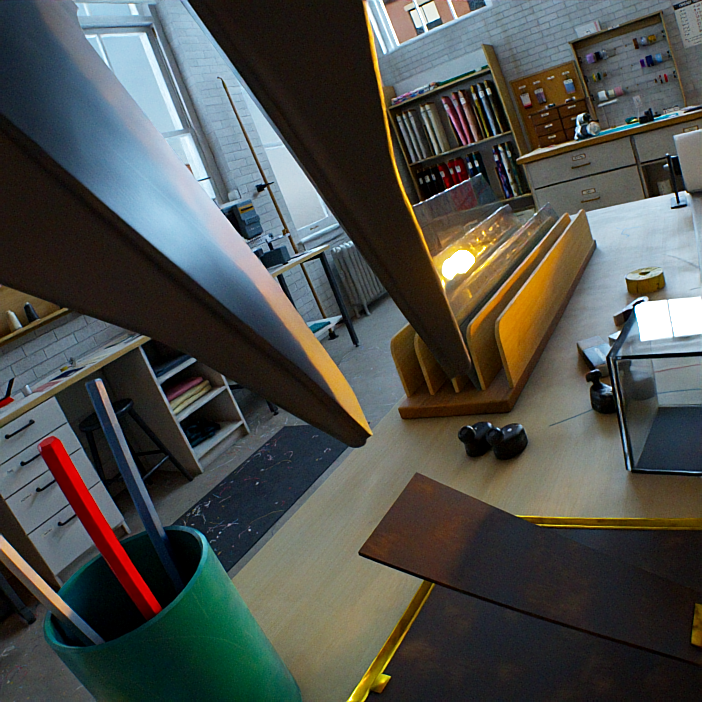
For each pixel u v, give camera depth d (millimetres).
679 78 4296
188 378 3098
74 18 92
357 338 4025
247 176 4125
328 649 253
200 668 177
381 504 362
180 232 56
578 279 644
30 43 54
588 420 360
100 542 156
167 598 240
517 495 316
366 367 3518
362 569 305
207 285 52
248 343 55
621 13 4392
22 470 2076
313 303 4585
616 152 3109
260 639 211
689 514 241
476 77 5338
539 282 511
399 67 5811
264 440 2983
